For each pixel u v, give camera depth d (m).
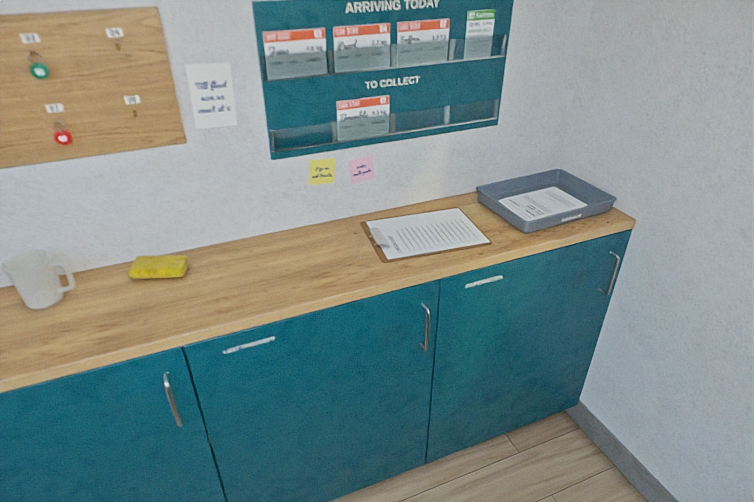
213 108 1.225
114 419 1.136
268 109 1.266
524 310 1.519
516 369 1.661
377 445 1.574
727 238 1.264
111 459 1.190
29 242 1.218
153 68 1.119
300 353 1.254
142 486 1.273
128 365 1.079
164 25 1.102
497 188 1.634
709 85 1.225
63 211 1.213
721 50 1.182
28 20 0.993
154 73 1.125
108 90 1.107
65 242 1.251
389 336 1.347
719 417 1.393
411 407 1.543
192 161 1.272
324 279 1.259
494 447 1.888
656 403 1.590
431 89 1.414
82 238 1.262
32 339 1.082
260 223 1.432
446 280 1.324
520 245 1.388
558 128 1.683
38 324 1.123
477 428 1.751
